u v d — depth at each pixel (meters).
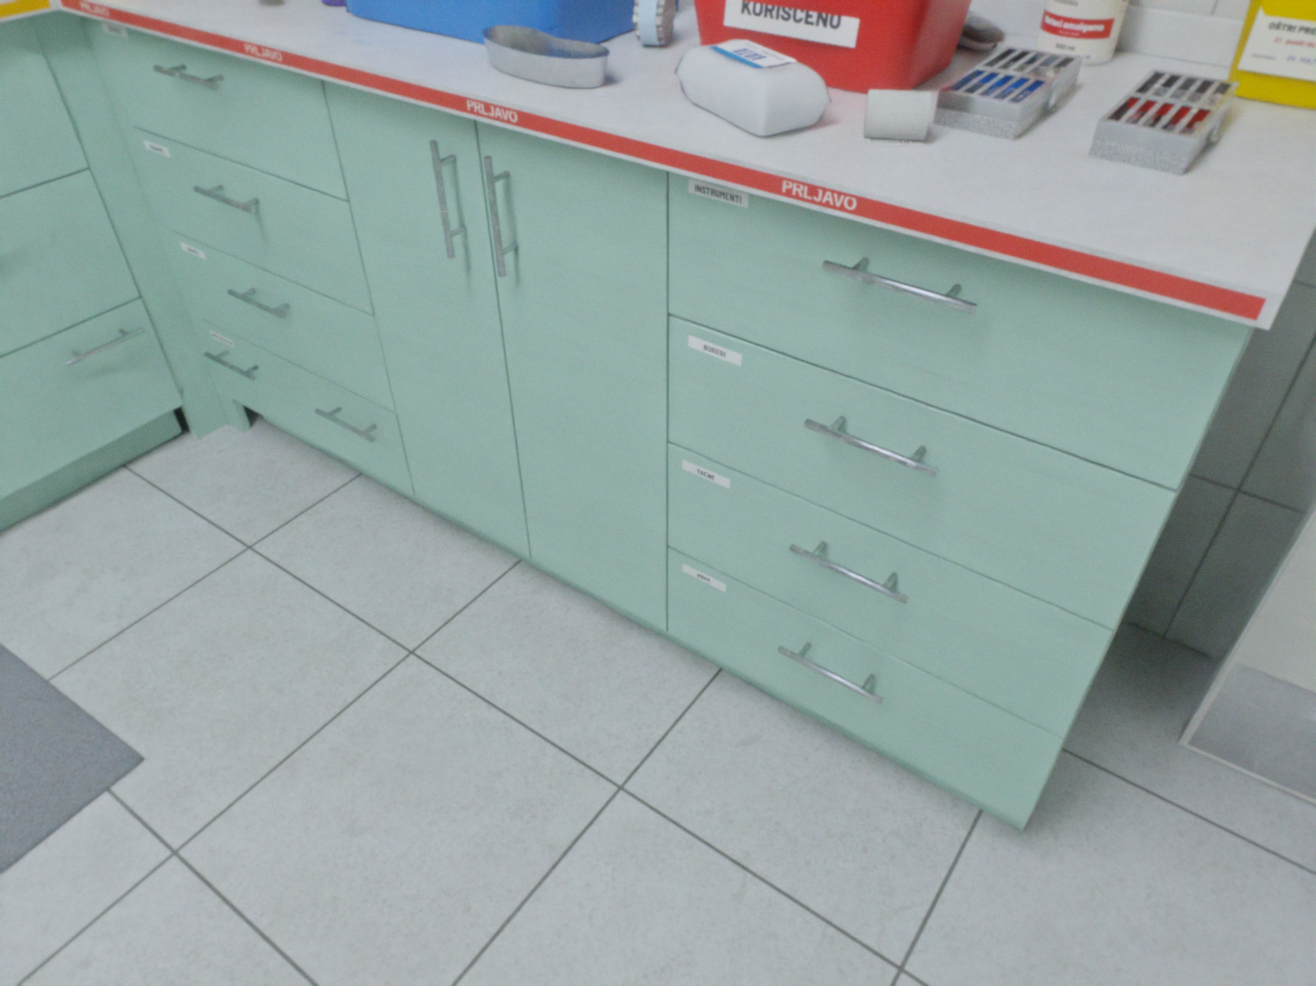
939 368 0.954
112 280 1.791
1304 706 1.290
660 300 1.133
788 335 1.045
